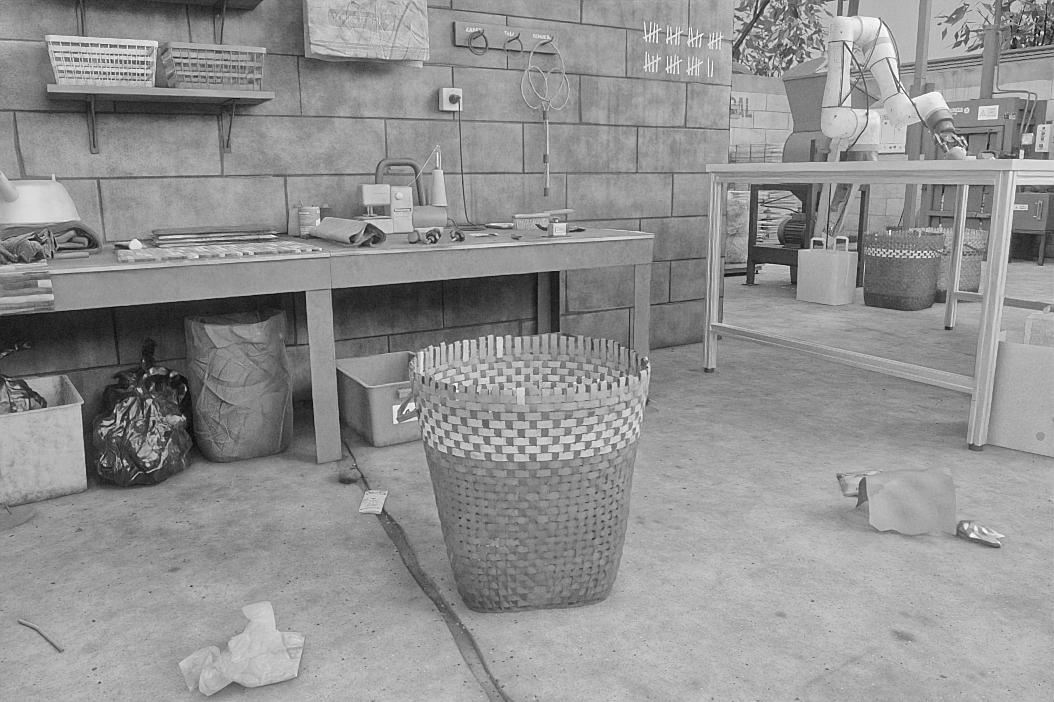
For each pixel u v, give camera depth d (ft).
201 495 7.075
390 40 9.293
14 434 6.692
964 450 8.065
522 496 4.787
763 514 6.598
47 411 6.813
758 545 6.043
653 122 12.129
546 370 6.123
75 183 8.343
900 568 5.650
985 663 4.514
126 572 5.670
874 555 5.852
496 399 4.573
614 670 4.519
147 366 8.383
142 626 4.975
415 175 9.797
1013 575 5.514
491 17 10.452
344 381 8.841
